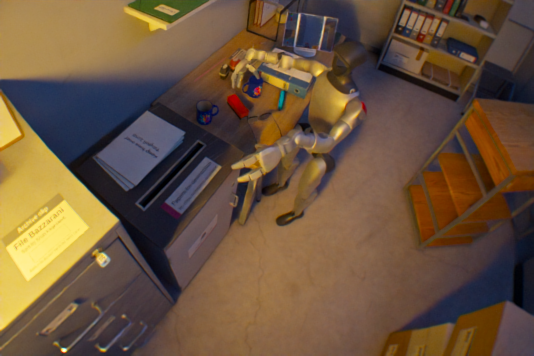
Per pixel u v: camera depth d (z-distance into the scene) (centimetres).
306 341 108.0
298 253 150.6
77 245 41.8
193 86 163.0
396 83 285.2
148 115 119.5
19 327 30.9
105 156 101.1
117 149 104.2
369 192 183.4
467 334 58.2
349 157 209.8
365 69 304.2
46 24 85.7
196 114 139.3
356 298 124.8
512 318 48.1
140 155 102.8
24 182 50.3
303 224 166.5
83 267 42.0
